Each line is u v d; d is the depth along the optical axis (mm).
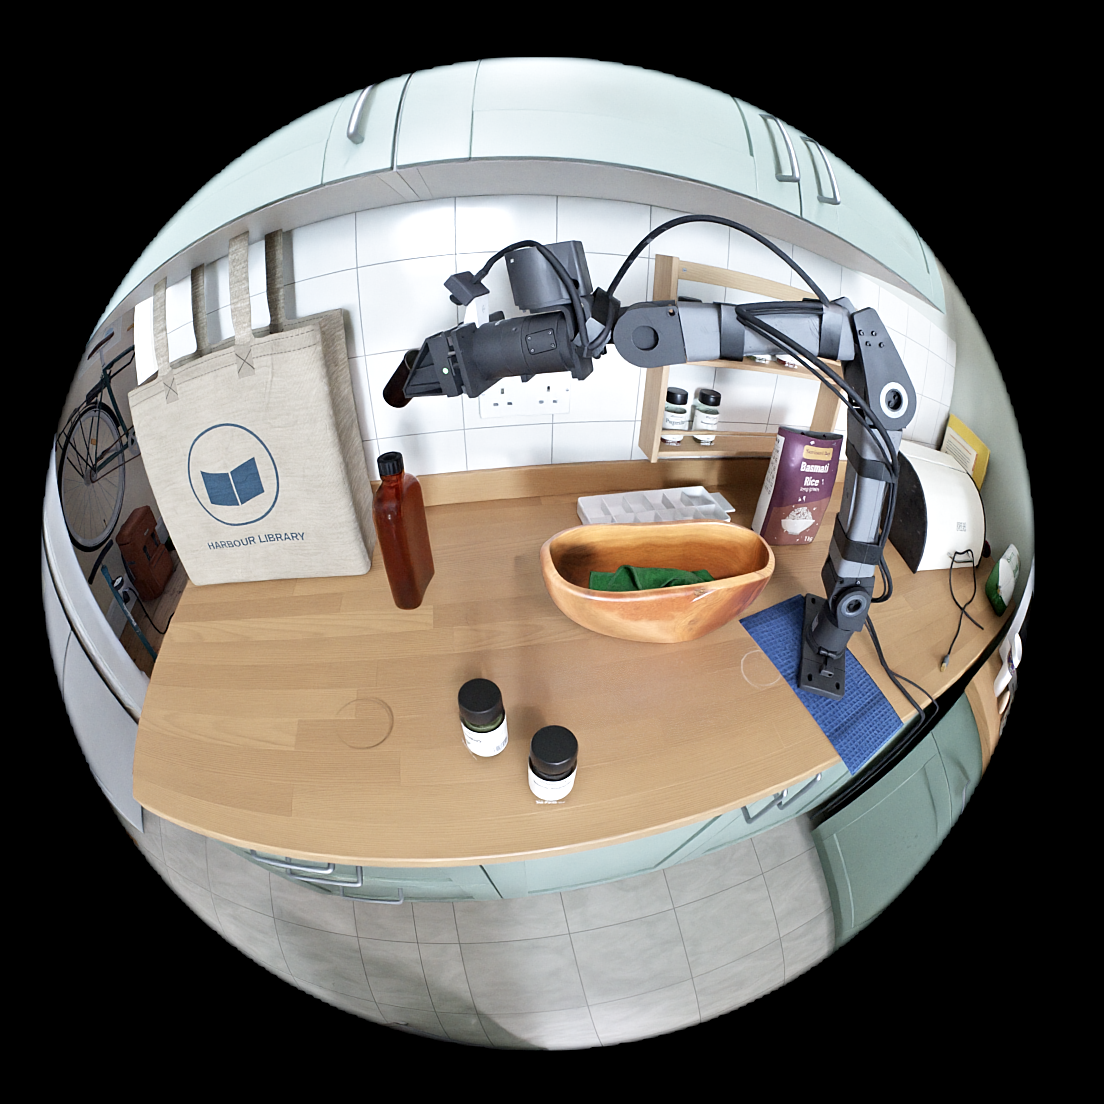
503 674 534
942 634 539
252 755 413
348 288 547
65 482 976
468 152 241
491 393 680
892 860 537
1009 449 535
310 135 179
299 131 165
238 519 560
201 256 318
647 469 835
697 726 472
